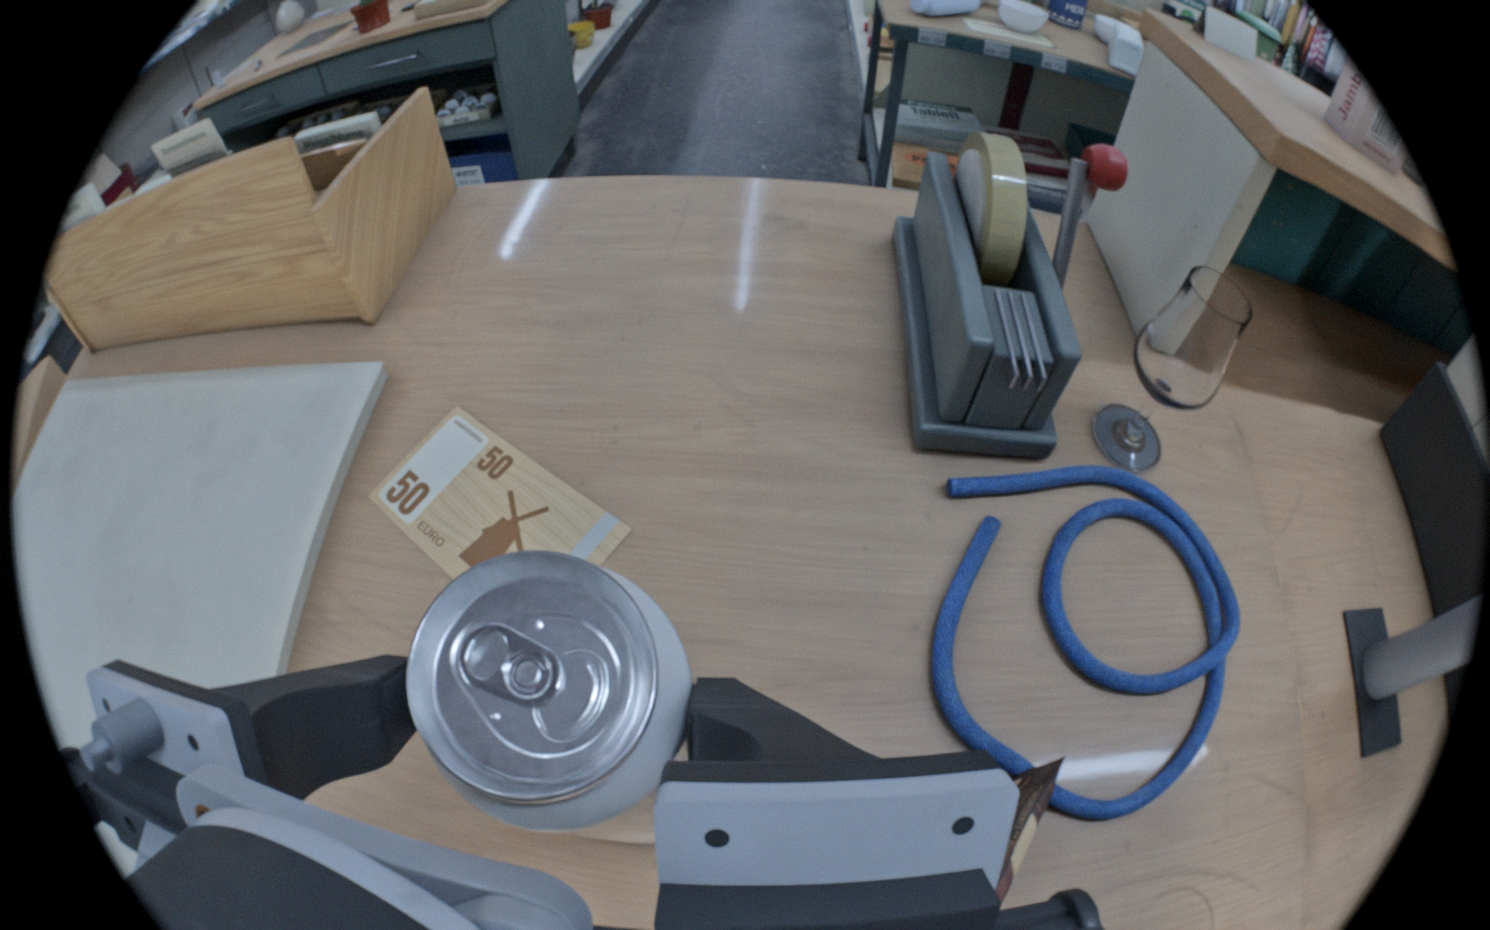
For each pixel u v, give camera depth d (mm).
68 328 1817
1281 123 218
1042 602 311
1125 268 418
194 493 321
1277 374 403
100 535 301
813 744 106
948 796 69
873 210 470
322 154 358
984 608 310
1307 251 437
